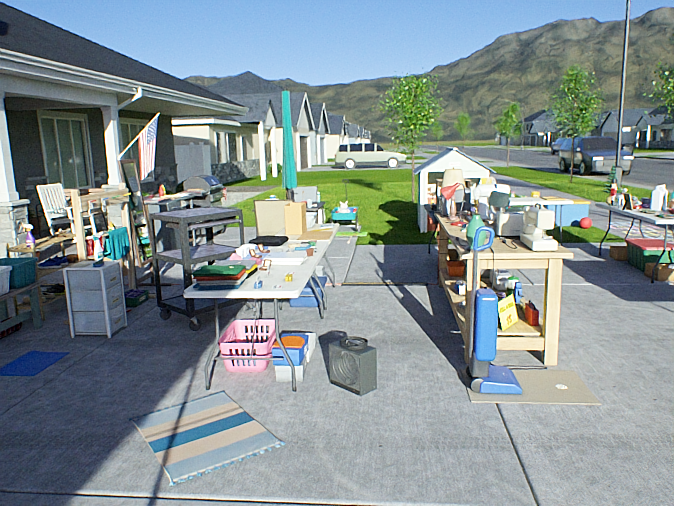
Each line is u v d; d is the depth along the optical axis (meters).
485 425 3.198
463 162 9.694
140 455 2.989
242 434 3.167
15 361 4.346
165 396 3.693
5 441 3.175
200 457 2.941
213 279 3.522
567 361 4.078
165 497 2.639
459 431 3.140
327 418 3.333
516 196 15.530
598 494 2.552
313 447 3.018
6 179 7.700
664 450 2.892
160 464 2.898
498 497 2.551
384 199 16.054
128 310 5.617
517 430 3.133
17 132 11.115
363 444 3.034
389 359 4.213
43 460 2.967
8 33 8.882
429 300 5.747
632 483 2.625
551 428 3.144
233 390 3.754
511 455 2.887
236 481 2.731
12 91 7.795
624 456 2.848
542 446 2.963
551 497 2.540
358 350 3.615
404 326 4.958
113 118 10.703
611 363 4.019
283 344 3.902
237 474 2.789
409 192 18.043
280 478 2.745
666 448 2.910
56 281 7.077
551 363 4.016
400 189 18.875
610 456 2.852
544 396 3.522
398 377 3.886
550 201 7.947
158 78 14.020
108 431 3.254
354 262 7.694
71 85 9.184
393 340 4.615
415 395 3.602
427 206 7.762
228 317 5.370
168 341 4.748
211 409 3.479
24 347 4.704
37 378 4.049
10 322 4.883
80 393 3.777
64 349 4.629
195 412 3.446
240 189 21.577
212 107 15.561
